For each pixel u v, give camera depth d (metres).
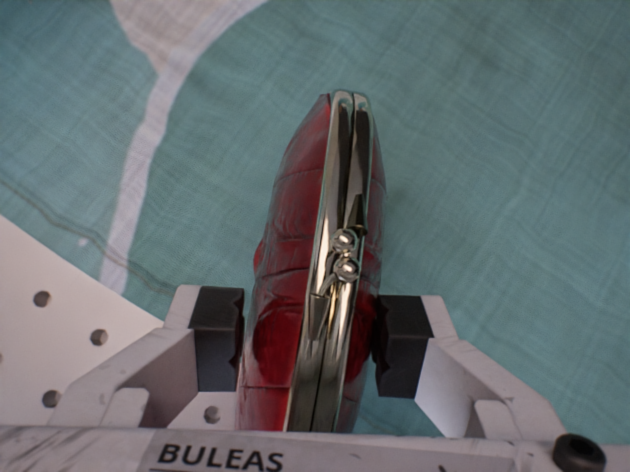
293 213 0.113
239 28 0.211
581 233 0.208
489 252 0.202
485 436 0.079
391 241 0.199
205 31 0.209
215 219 0.193
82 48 0.202
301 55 0.212
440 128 0.212
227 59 0.208
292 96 0.207
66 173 0.190
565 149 0.216
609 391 0.195
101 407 0.079
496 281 0.200
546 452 0.068
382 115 0.208
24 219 0.185
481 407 0.084
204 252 0.189
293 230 0.111
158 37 0.206
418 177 0.206
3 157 0.189
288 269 0.108
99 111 0.197
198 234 0.191
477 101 0.216
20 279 0.182
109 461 0.062
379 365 0.109
